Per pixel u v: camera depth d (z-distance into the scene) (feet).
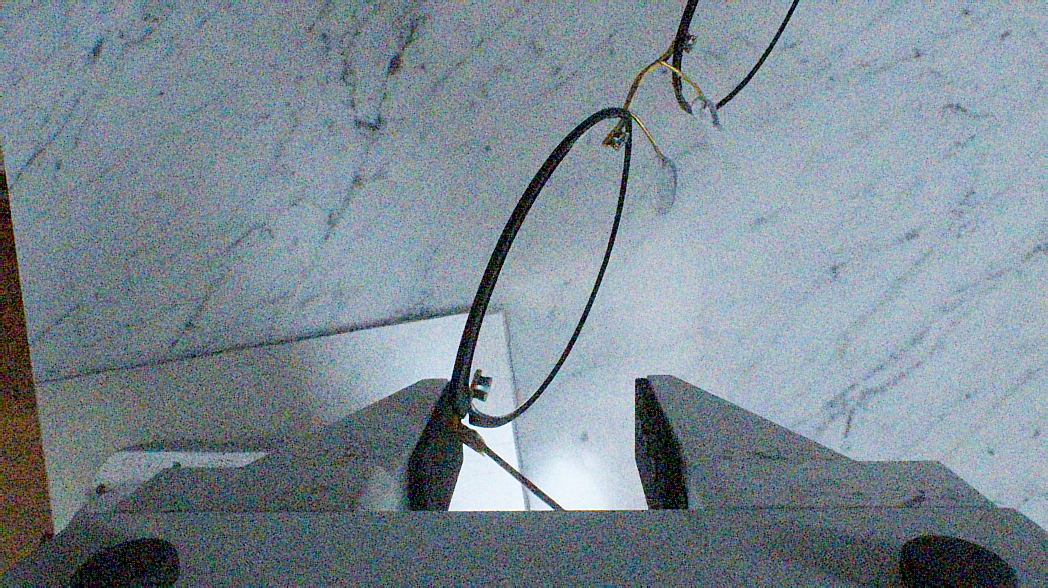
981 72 1.316
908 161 1.328
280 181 1.469
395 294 1.435
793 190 1.350
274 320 1.463
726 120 1.368
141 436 1.445
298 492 0.209
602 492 1.379
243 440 1.420
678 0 1.383
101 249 1.511
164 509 0.201
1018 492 1.293
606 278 1.387
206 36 1.495
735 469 0.215
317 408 1.404
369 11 1.455
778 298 1.349
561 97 1.405
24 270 1.531
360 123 1.452
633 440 1.374
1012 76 1.310
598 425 1.383
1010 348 1.300
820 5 1.352
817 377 1.338
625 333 1.381
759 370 1.350
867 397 1.327
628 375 1.378
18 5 1.547
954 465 1.306
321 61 1.464
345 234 1.450
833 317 1.337
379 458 0.253
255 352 1.422
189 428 1.434
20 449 4.510
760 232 1.356
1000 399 1.300
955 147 1.319
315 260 1.456
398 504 0.245
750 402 1.351
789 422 1.342
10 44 1.547
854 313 1.333
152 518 0.167
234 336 1.473
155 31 1.508
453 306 1.421
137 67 1.511
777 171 1.355
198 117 1.493
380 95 1.448
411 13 1.445
